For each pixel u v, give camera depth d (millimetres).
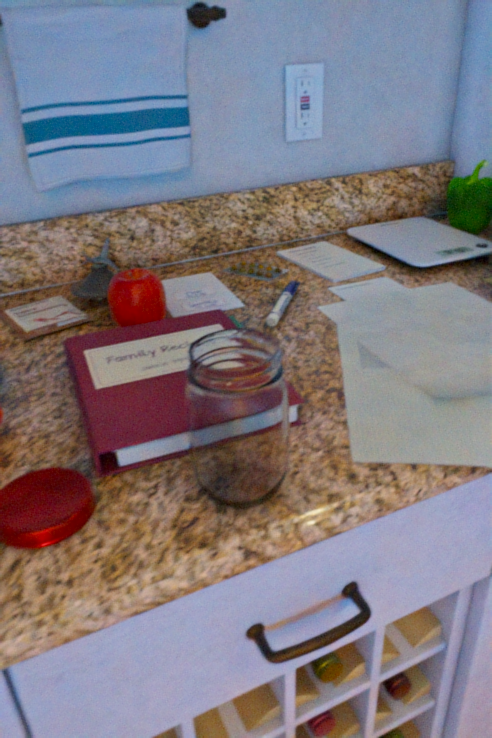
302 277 910
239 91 938
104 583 408
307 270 936
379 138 1084
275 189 1013
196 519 459
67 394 632
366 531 512
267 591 489
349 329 741
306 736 741
